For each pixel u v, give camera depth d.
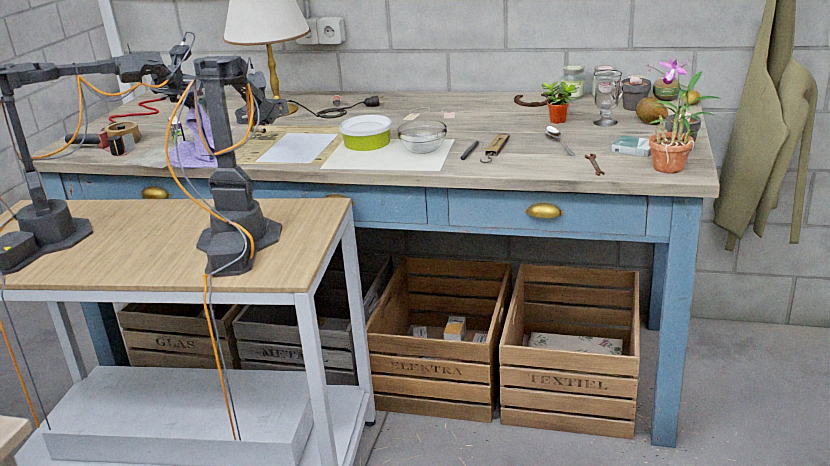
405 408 2.489
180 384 2.307
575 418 2.339
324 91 2.800
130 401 2.251
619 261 2.838
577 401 2.308
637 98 2.351
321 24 2.652
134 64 1.955
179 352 2.882
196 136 2.228
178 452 2.118
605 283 2.657
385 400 2.494
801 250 2.650
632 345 2.419
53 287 1.807
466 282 2.795
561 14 2.489
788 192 2.571
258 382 2.290
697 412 2.411
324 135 2.371
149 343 2.640
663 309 2.081
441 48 2.637
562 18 2.494
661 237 1.994
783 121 2.299
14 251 1.872
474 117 2.427
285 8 2.401
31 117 4.056
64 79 4.285
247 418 2.147
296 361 2.512
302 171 2.126
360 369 2.354
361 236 3.066
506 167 2.046
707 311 2.843
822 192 2.543
